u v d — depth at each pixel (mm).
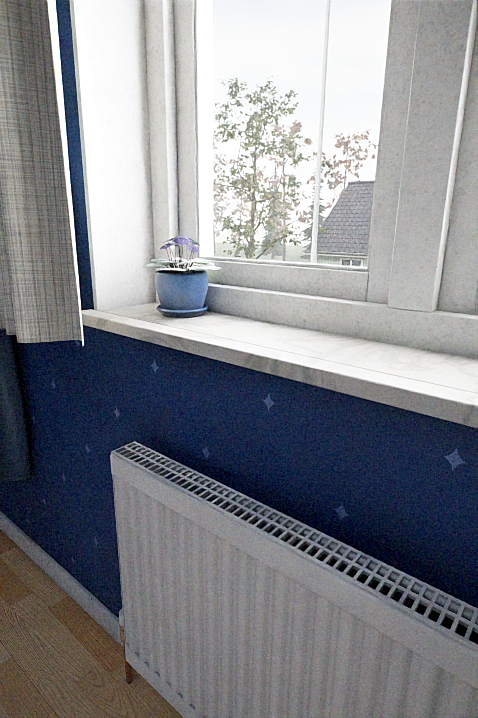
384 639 529
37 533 1403
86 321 885
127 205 923
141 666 937
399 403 502
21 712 998
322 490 647
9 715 992
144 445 917
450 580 549
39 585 1349
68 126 855
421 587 537
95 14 797
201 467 813
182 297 838
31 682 1064
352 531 628
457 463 514
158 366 832
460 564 537
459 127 583
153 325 789
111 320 831
